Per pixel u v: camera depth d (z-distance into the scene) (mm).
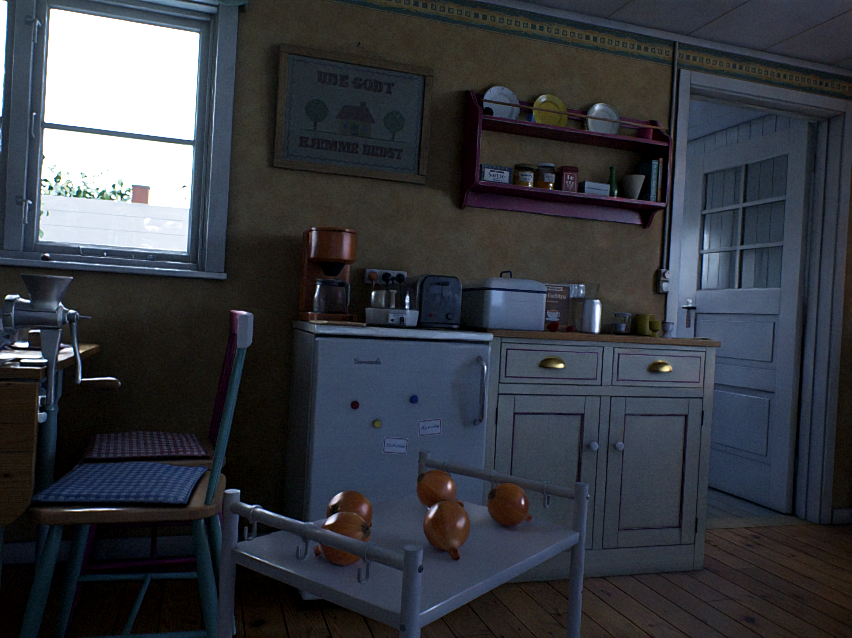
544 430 2387
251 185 2490
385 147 2622
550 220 2852
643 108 2973
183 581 2215
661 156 2885
